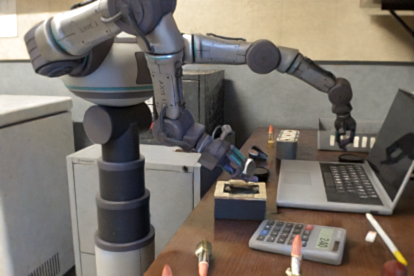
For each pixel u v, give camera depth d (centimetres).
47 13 187.2
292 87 164.5
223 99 168.5
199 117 143.2
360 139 125.9
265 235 67.7
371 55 154.1
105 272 97.5
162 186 127.4
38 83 196.7
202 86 139.6
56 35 68.2
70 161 134.6
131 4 58.1
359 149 126.7
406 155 80.1
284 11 159.1
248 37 164.9
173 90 66.6
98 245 96.8
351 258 62.8
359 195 85.0
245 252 64.7
